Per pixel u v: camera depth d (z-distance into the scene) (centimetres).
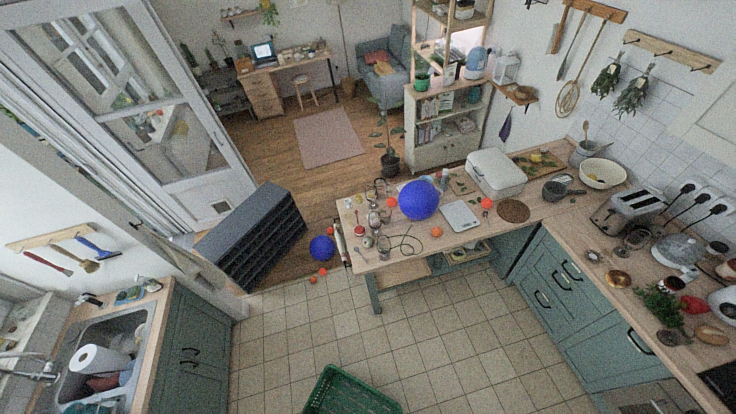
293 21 410.2
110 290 165.5
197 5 370.0
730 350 112.8
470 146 311.9
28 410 130.0
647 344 120.7
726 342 111.5
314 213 307.2
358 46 445.4
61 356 144.5
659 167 150.9
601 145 179.3
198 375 171.6
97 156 226.6
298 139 400.6
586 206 164.7
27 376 127.0
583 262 143.4
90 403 127.1
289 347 220.3
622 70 155.6
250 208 239.2
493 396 184.6
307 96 481.0
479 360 198.7
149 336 145.8
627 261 141.0
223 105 470.1
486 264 244.4
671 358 113.5
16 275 138.5
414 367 200.9
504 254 217.3
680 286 123.1
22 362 134.1
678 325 116.7
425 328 216.9
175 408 146.9
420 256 159.5
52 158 109.9
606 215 147.4
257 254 249.5
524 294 208.7
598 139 180.2
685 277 127.3
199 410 164.1
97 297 165.1
